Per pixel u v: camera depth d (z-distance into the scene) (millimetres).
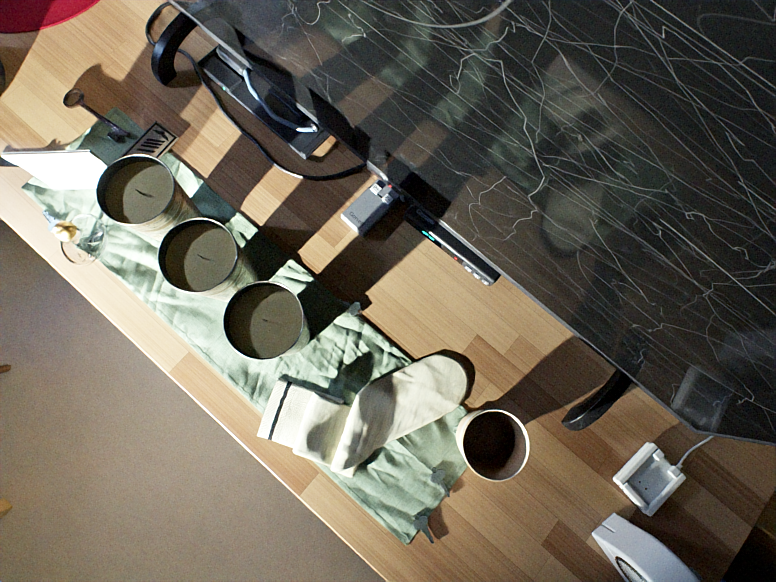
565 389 595
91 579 1392
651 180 272
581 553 554
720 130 218
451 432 575
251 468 1479
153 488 1453
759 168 219
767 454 589
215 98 655
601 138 274
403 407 578
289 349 446
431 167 460
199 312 595
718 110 211
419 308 610
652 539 482
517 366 599
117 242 609
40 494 1435
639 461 561
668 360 432
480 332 606
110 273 601
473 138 368
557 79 262
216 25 563
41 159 544
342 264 618
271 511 1454
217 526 1438
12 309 1552
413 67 349
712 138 224
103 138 640
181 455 1478
